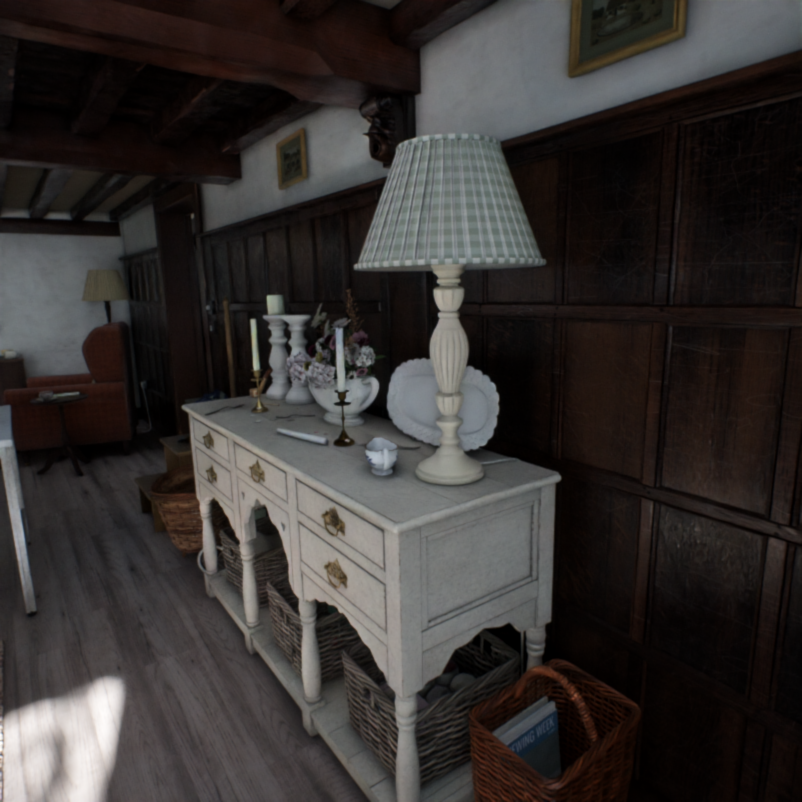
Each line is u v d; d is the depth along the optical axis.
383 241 1.189
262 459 1.744
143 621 2.357
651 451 1.274
